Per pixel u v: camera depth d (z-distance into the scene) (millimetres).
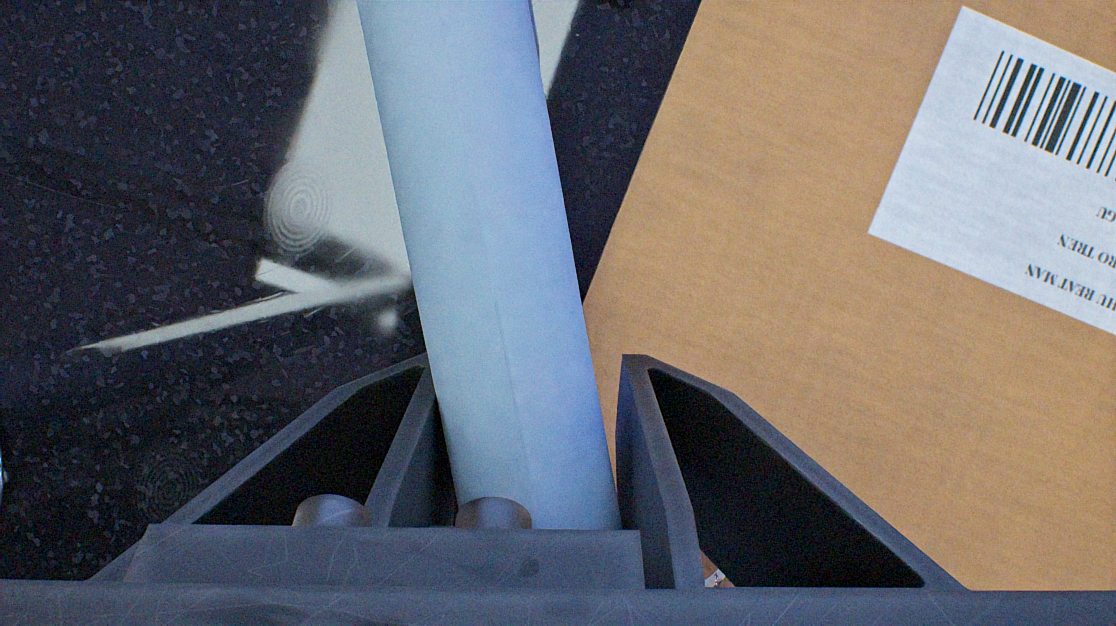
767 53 168
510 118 77
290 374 179
